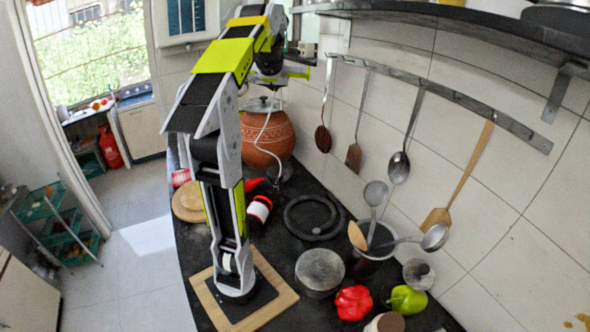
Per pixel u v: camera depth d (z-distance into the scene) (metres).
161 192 1.952
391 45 0.406
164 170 2.259
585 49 0.057
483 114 0.272
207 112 0.214
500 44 0.187
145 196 1.882
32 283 0.566
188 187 0.751
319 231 0.647
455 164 0.355
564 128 0.144
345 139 0.661
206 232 0.640
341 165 0.716
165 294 1.121
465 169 0.336
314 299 0.480
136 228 1.541
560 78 0.130
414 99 0.406
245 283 0.402
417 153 0.439
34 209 0.681
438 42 0.306
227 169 0.280
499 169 0.268
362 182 0.642
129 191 1.918
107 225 1.411
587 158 0.117
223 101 0.229
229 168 0.285
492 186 0.286
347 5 0.307
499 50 0.207
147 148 2.282
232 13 1.104
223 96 0.226
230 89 0.238
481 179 0.306
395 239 0.483
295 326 0.418
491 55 0.224
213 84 0.234
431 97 0.366
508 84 0.215
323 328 0.414
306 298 0.482
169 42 0.853
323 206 0.760
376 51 0.449
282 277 0.532
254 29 0.274
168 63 1.078
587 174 0.119
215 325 0.389
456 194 0.333
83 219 1.188
